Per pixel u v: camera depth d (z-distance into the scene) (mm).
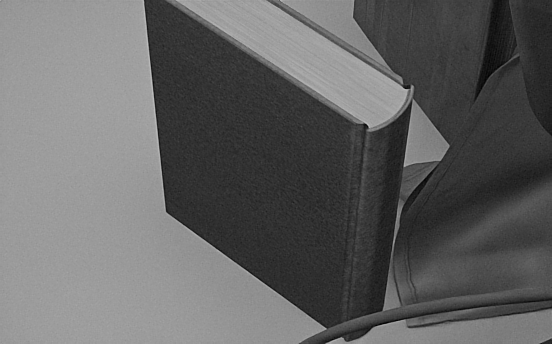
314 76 763
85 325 939
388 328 939
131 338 934
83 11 1091
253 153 841
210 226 953
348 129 751
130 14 1089
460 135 876
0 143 1021
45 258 967
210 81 818
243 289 955
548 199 986
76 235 978
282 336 935
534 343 934
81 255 969
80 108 1039
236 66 786
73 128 1029
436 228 960
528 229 970
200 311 945
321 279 894
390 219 835
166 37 818
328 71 765
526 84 802
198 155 893
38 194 996
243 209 901
